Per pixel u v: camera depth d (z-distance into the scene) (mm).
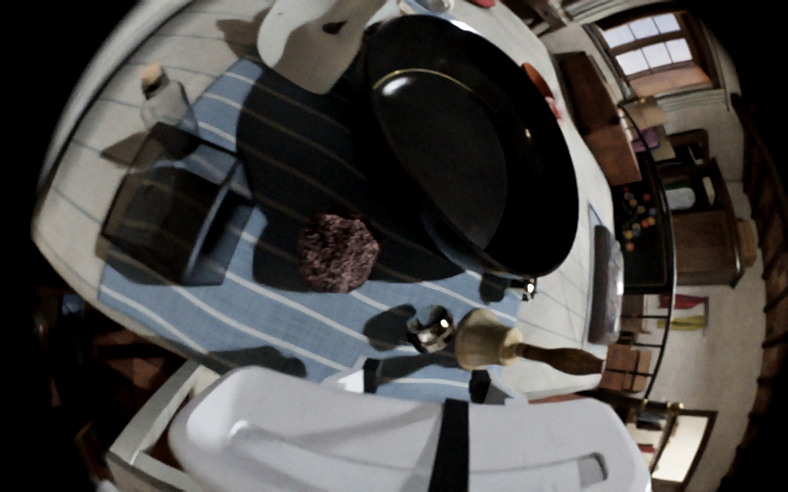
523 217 329
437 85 261
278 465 52
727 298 1030
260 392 82
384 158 139
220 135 142
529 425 79
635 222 758
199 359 132
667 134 1402
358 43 142
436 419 85
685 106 834
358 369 130
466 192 271
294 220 182
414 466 61
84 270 60
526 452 65
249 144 158
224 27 114
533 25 1187
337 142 202
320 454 62
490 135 307
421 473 60
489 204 291
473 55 240
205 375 366
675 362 1596
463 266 199
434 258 255
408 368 232
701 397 1008
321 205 195
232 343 149
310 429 71
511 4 1067
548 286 399
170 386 217
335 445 66
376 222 222
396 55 204
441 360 255
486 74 271
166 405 173
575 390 530
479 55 239
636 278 712
